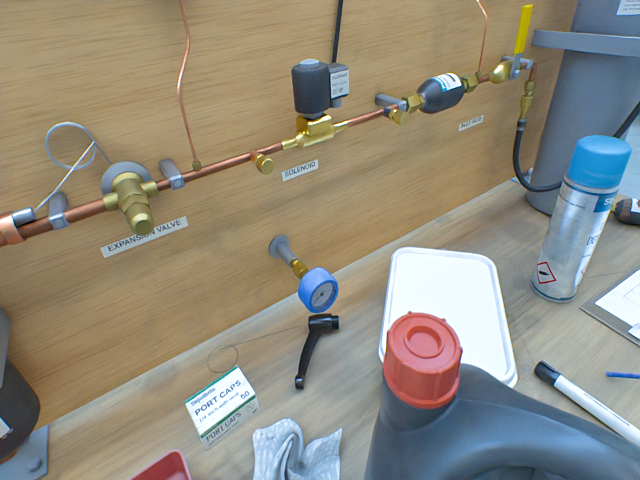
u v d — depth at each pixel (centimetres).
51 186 36.0
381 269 69.1
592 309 57.1
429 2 51.7
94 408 51.2
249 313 57.5
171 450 41.7
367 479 25.2
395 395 22.5
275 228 53.4
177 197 43.4
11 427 35.5
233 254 51.2
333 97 42.2
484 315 48.7
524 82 72.3
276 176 49.8
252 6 39.2
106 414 50.4
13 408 35.6
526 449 18.6
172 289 48.2
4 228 30.4
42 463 45.3
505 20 61.9
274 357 55.4
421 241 74.8
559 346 52.8
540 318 57.0
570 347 52.5
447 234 76.0
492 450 19.5
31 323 40.3
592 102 64.5
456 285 53.5
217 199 46.4
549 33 65.2
